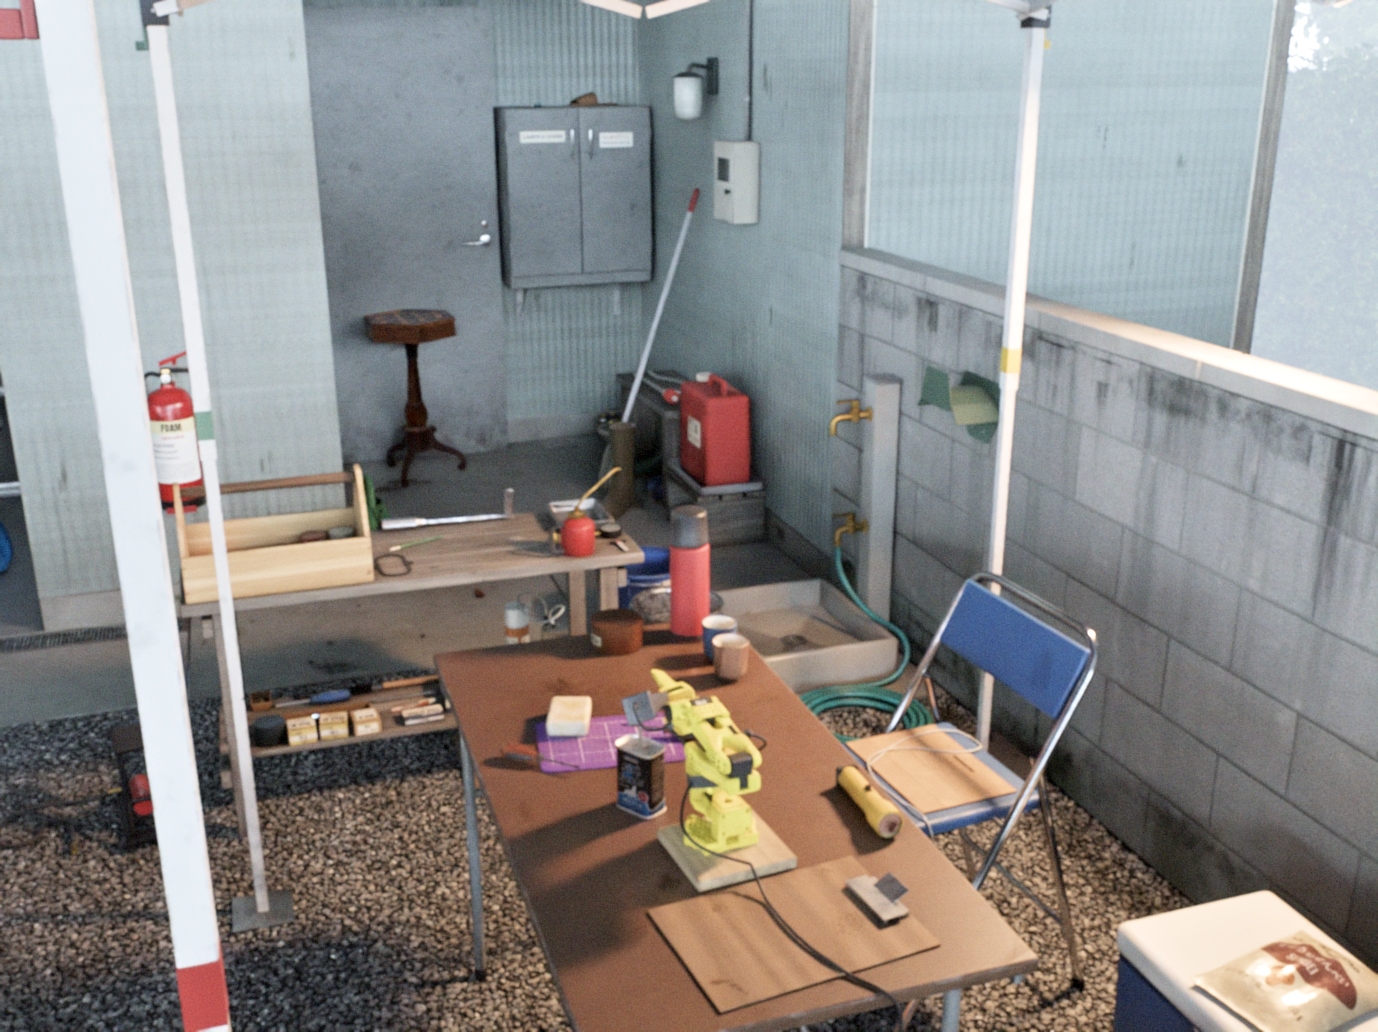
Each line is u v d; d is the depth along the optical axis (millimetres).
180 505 3125
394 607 4702
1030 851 3262
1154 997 2300
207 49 4137
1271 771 2763
